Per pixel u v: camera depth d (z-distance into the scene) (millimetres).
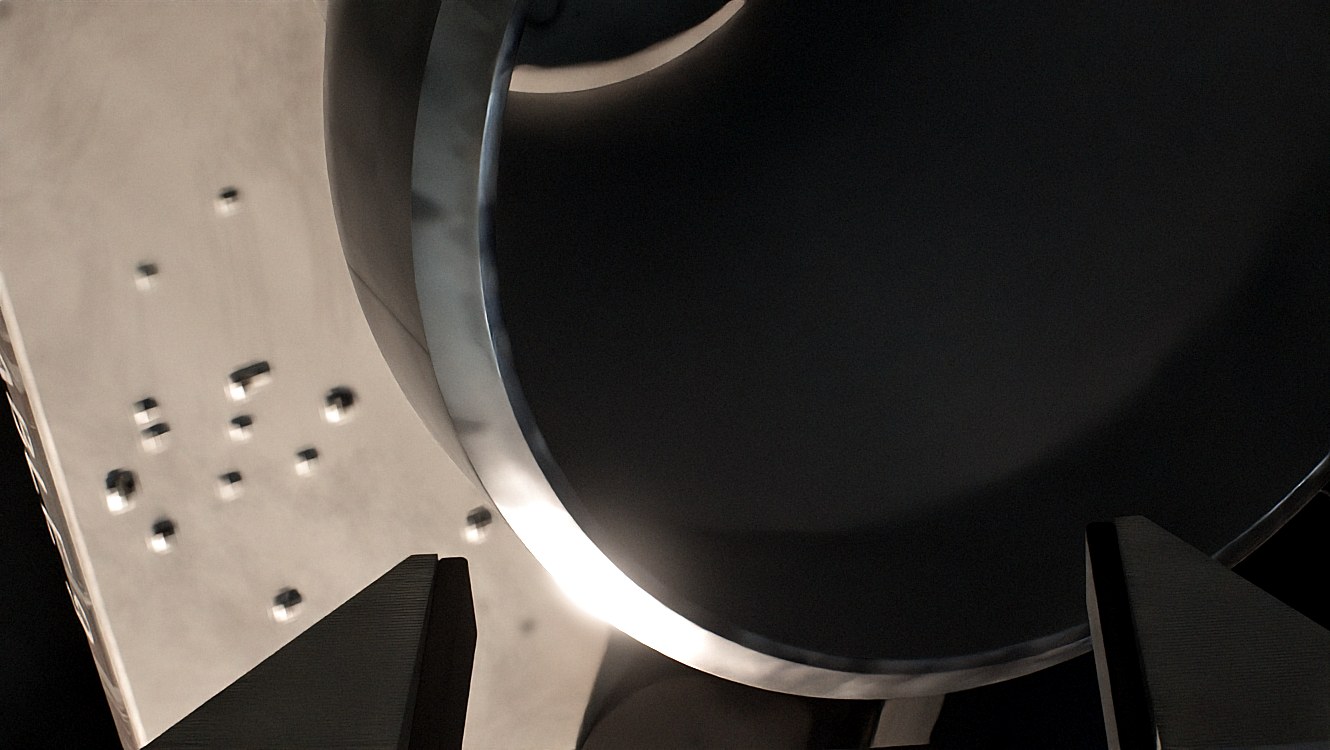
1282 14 317
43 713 1433
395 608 207
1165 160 327
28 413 361
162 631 373
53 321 351
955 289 333
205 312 359
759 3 369
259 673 200
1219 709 186
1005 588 301
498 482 264
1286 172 318
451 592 209
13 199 343
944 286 334
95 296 352
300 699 196
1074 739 319
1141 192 328
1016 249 333
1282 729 183
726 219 342
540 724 403
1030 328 328
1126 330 324
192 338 359
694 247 338
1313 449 301
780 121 352
